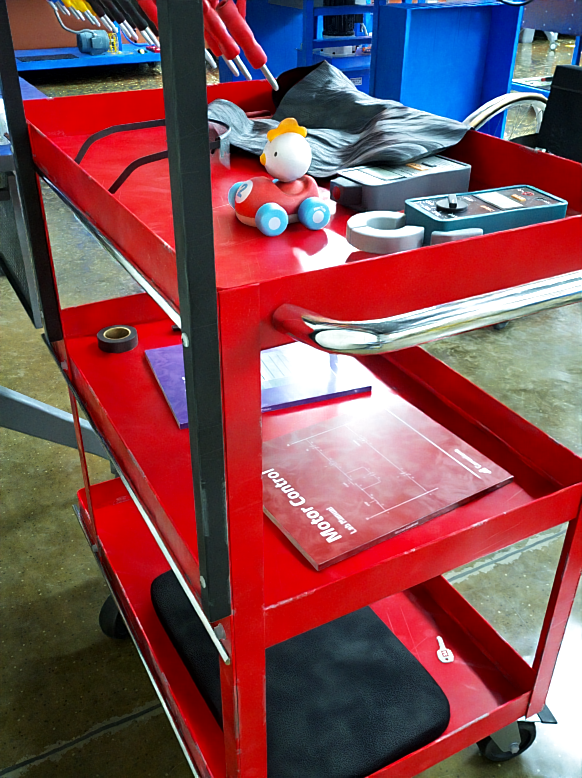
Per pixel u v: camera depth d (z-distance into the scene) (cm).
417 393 108.2
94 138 93.4
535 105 262.6
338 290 54.6
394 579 74.5
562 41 809.8
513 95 254.1
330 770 93.2
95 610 137.8
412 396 107.5
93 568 146.7
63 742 115.6
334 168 90.4
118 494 141.7
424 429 98.9
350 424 99.8
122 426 100.9
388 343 46.2
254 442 57.2
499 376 209.6
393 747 95.7
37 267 99.9
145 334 123.5
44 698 122.2
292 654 107.8
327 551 79.6
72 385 108.1
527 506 79.7
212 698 102.6
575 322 238.3
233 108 101.0
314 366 112.9
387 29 309.4
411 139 86.6
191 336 49.5
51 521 158.2
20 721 118.6
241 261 67.9
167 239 72.5
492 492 89.4
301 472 91.0
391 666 105.5
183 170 43.9
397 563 73.5
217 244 71.4
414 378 111.6
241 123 100.4
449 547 76.4
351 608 73.4
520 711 102.4
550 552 150.9
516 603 139.5
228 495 58.4
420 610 119.8
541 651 101.9
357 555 80.4
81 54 591.5
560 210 71.1
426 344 225.5
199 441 53.8
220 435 54.4
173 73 41.2
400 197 79.1
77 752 114.2
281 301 52.7
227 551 60.2
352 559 79.8
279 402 104.4
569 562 89.0
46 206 334.5
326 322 47.6
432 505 85.9
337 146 96.2
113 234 69.6
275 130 72.5
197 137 43.4
